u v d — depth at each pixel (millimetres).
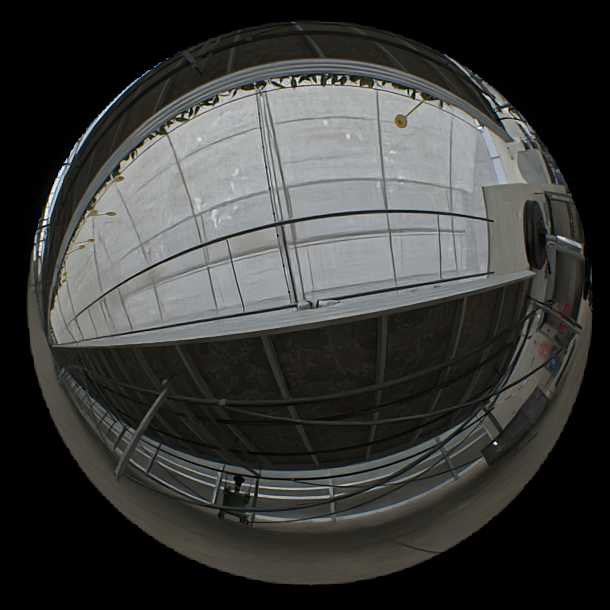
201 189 2088
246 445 1042
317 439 1073
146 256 2374
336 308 725
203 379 838
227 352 773
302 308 1161
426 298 649
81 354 836
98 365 874
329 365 808
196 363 800
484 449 512
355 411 953
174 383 868
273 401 565
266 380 835
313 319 662
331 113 1692
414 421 1084
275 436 1049
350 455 1240
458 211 2248
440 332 777
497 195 1556
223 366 804
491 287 607
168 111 271
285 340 754
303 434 957
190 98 269
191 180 2006
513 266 1725
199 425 700
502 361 910
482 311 750
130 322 2840
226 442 1131
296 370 814
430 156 1900
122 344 677
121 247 2225
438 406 1045
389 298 725
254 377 828
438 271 2652
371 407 948
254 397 884
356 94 1457
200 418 883
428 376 888
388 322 740
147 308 2745
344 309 701
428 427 1179
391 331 757
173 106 256
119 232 2094
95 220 1768
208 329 726
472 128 1287
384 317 674
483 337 824
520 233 1320
